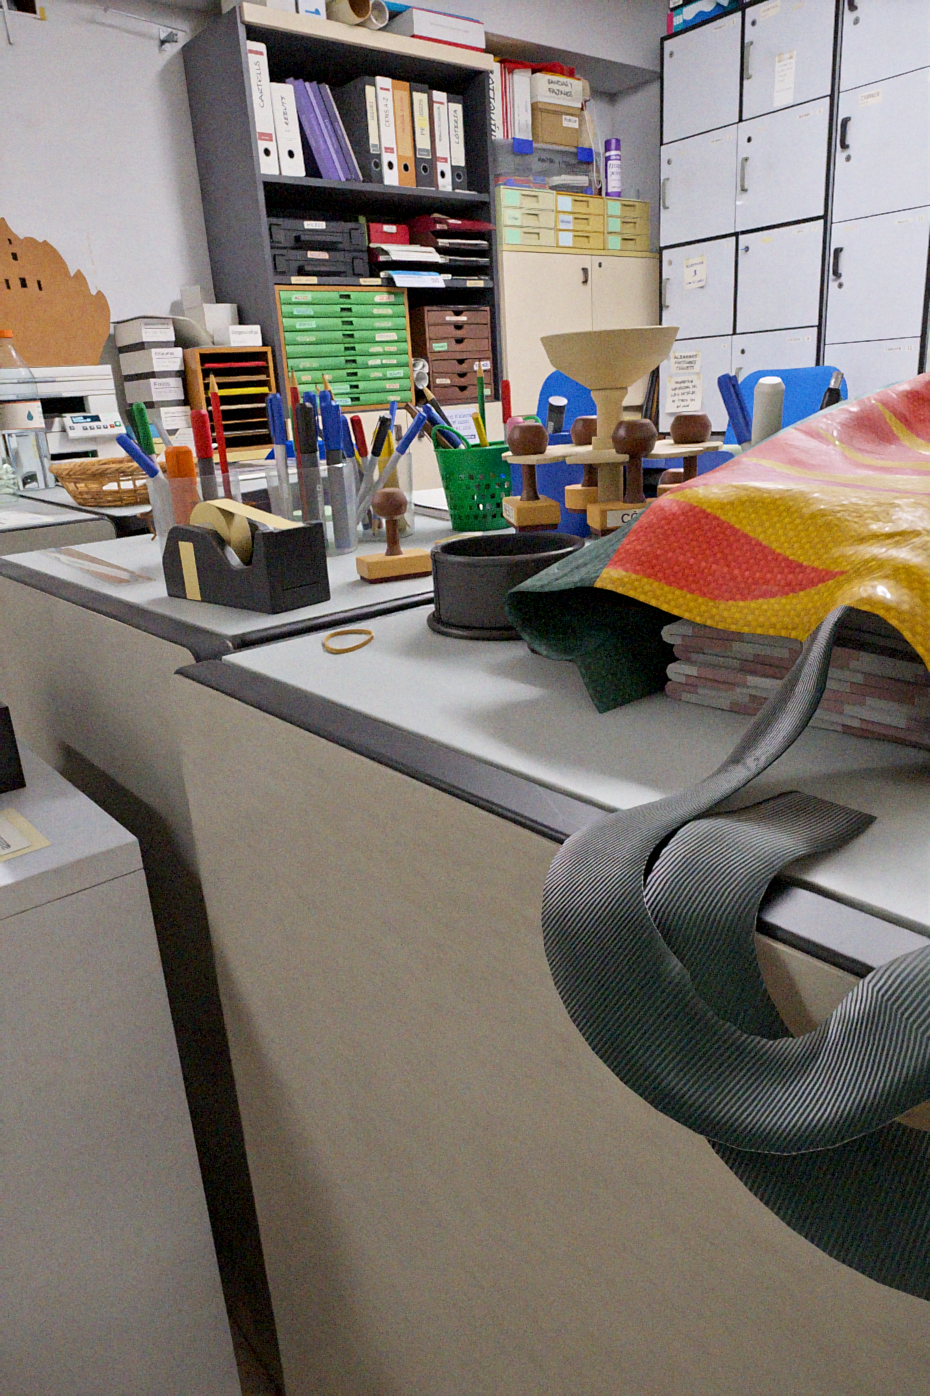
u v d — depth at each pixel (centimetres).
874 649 36.9
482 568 55.5
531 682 48.0
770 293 342.3
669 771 36.1
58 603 80.4
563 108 360.3
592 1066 33.0
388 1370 55.9
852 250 315.6
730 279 353.1
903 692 36.1
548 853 32.0
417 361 342.7
